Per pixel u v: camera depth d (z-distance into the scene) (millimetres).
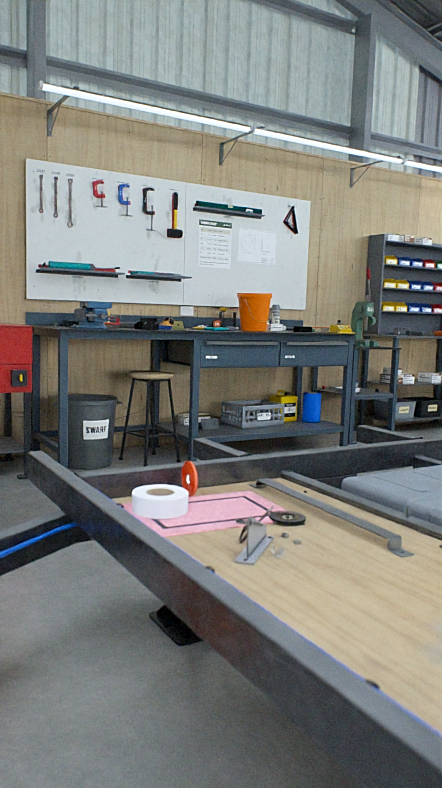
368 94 5654
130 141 4627
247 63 5336
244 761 1488
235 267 5160
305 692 887
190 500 1904
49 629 2074
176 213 4792
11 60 4382
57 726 1592
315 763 1489
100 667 1862
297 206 5395
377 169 5839
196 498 1927
